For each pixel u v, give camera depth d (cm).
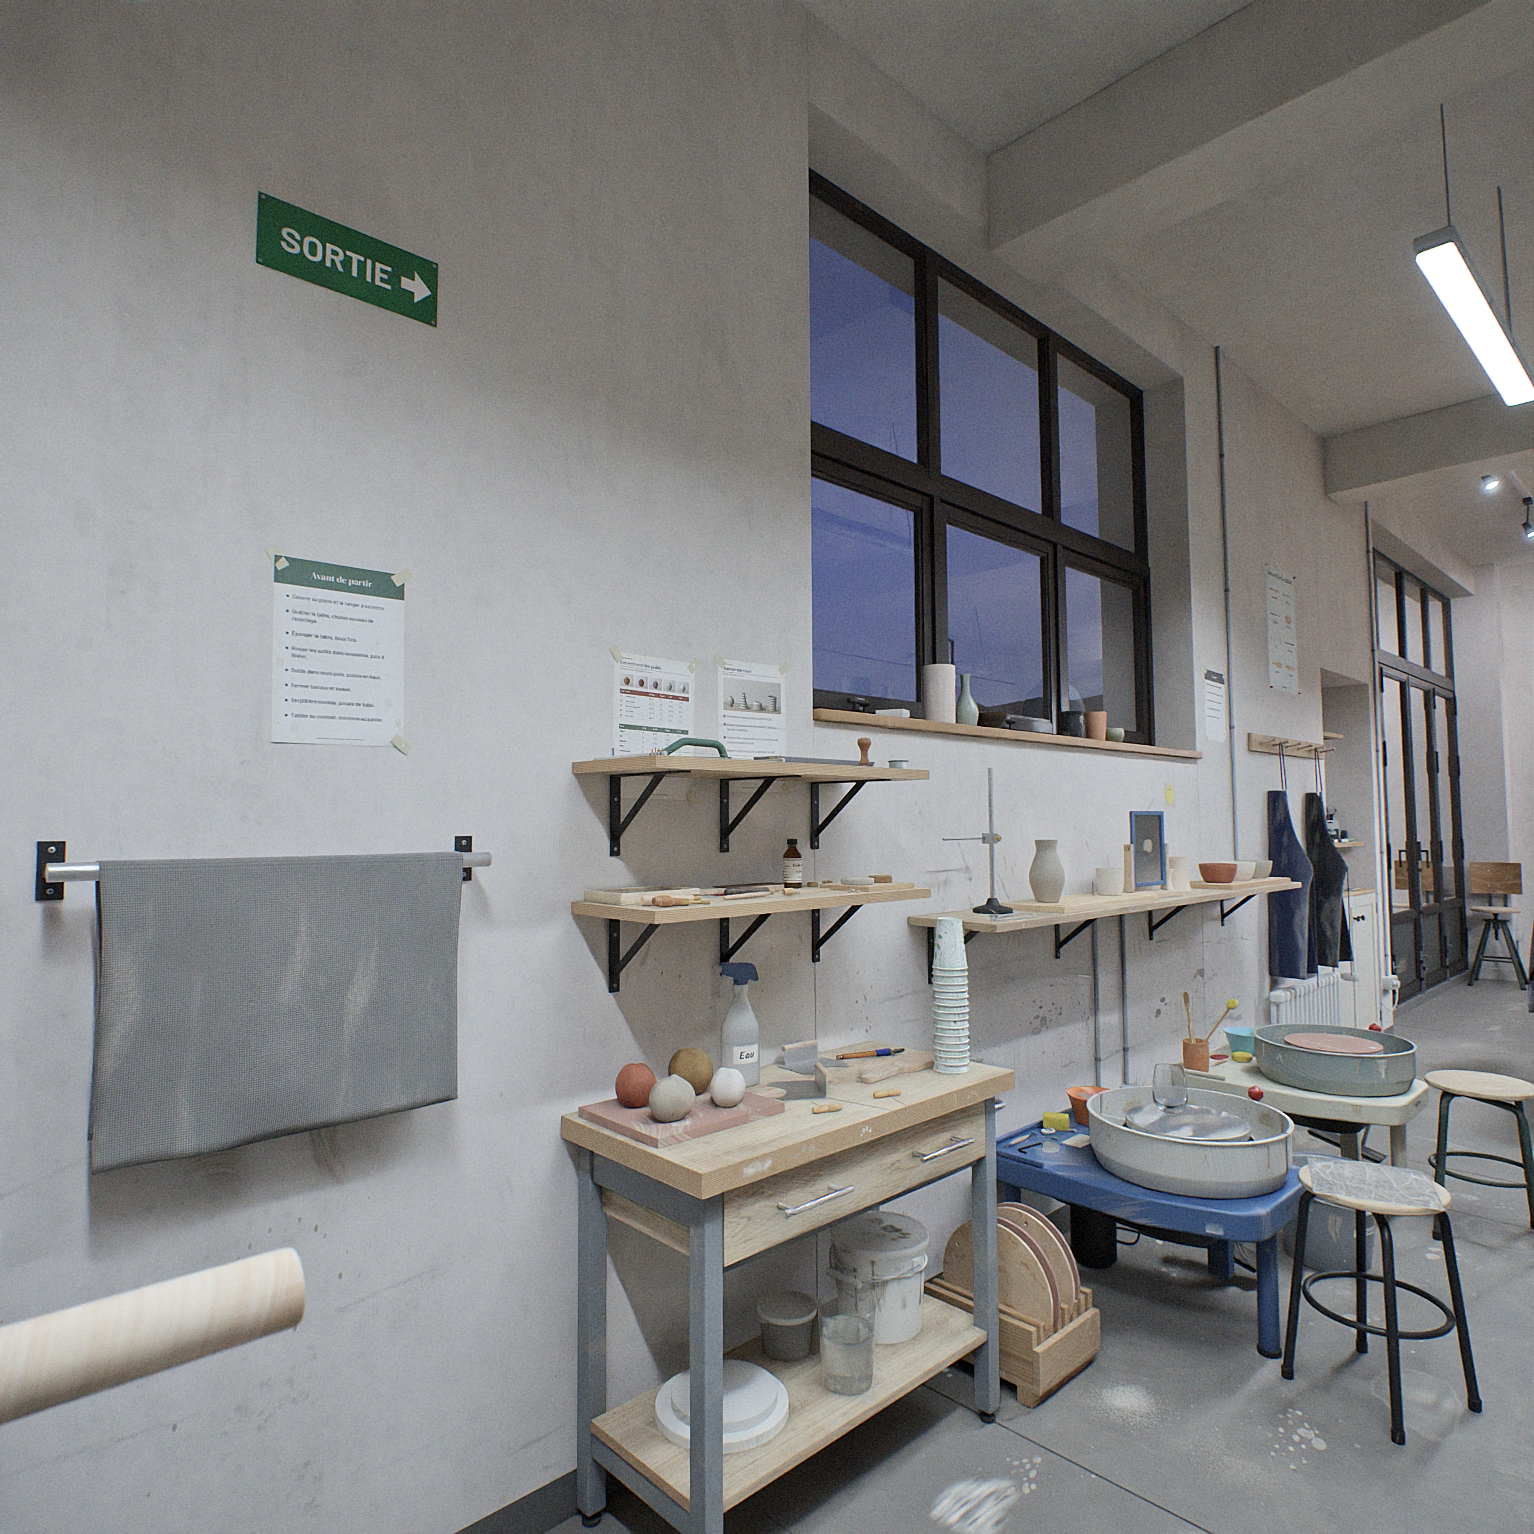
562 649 186.2
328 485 157.1
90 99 136.3
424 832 165.5
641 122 206.0
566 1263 180.2
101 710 134.0
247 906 137.0
